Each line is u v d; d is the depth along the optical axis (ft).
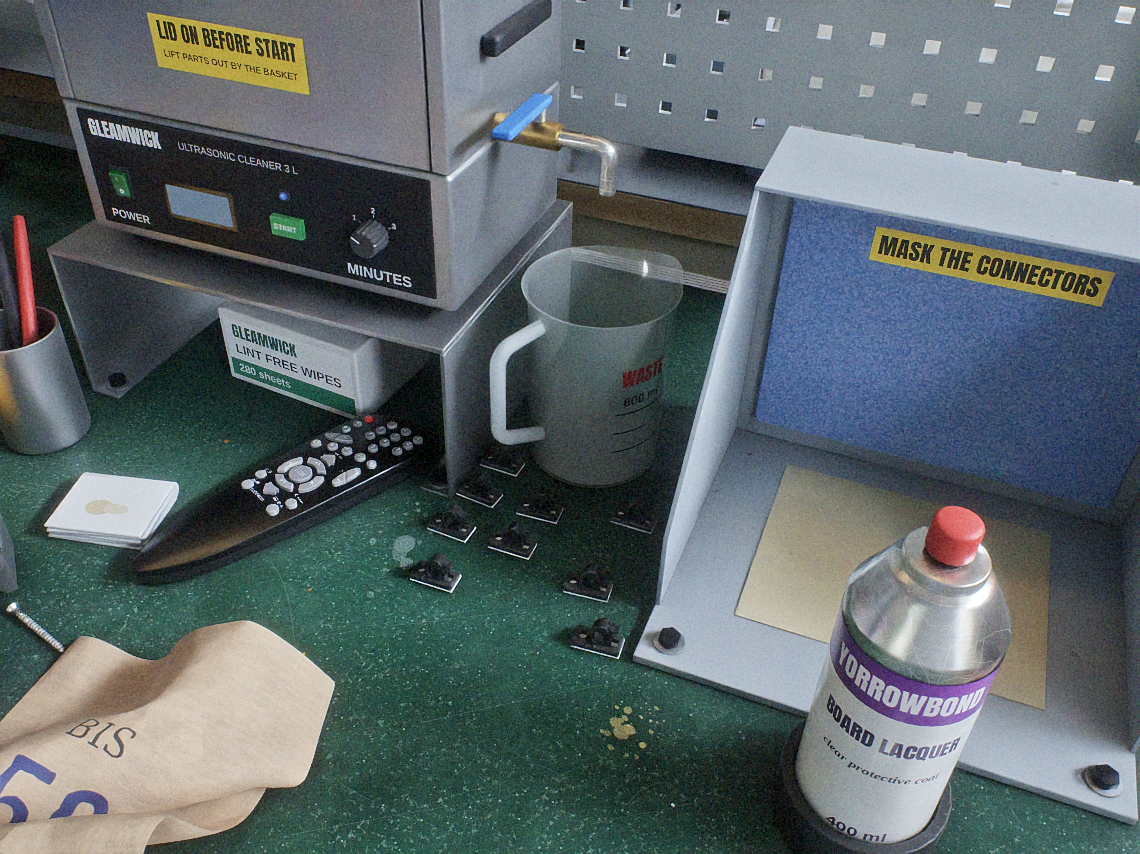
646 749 1.753
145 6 1.870
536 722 1.789
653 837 1.628
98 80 2.012
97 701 1.784
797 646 1.910
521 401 2.501
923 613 1.279
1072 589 2.040
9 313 2.225
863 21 2.419
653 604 2.006
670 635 1.894
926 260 1.988
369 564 2.069
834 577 2.045
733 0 2.500
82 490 2.159
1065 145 2.412
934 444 2.220
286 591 2.007
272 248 2.093
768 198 1.967
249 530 2.053
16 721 1.751
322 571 2.050
